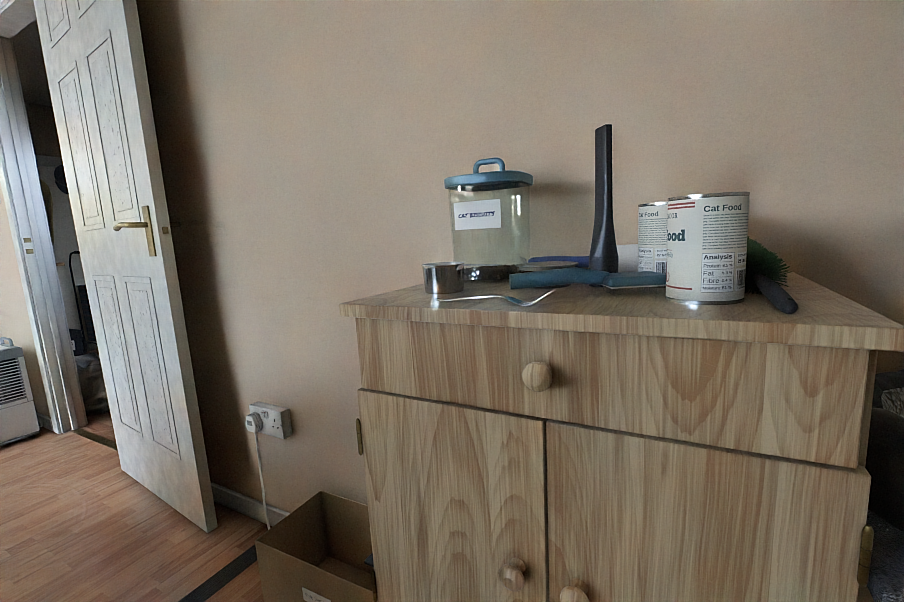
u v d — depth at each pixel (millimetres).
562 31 751
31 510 1570
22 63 2943
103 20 1218
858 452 335
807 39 599
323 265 1123
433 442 538
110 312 1569
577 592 448
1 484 1761
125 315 1490
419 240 966
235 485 1505
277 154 1137
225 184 1261
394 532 598
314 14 1004
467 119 863
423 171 932
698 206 413
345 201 1051
